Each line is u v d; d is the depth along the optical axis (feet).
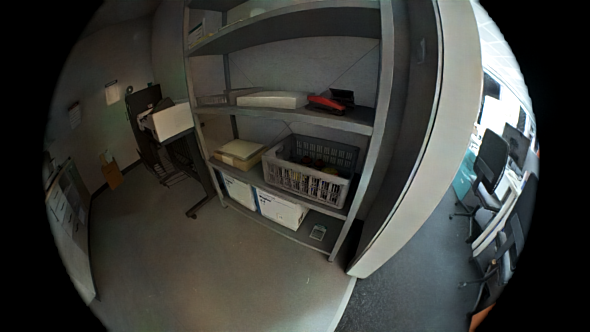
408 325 1.033
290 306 1.957
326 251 2.610
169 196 4.334
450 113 0.651
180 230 3.249
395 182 1.644
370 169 1.398
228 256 2.833
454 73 0.486
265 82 2.741
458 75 0.469
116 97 3.824
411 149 1.276
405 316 1.254
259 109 1.772
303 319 1.716
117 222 2.802
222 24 2.222
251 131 3.609
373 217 2.333
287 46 2.147
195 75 3.650
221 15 2.205
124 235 2.517
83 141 2.339
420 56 0.902
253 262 2.763
